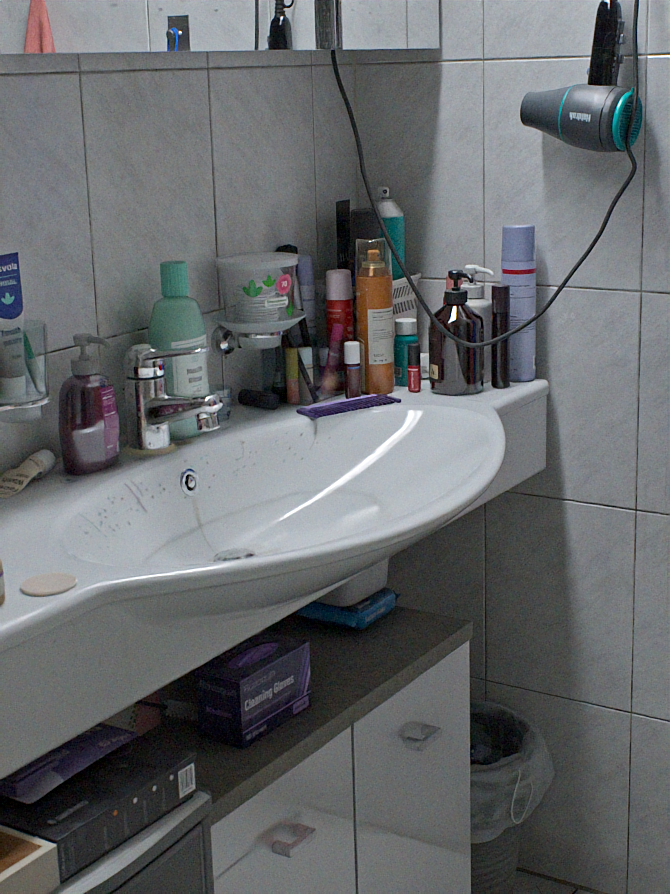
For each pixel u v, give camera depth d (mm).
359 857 1814
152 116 1866
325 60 2183
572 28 2047
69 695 1343
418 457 1960
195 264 1975
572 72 2061
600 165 2070
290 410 2020
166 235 1916
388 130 2244
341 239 2204
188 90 1921
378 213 2016
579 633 2261
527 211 2148
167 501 1772
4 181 1663
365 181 2006
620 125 1961
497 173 2160
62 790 1379
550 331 2171
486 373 2154
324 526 1873
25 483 1669
